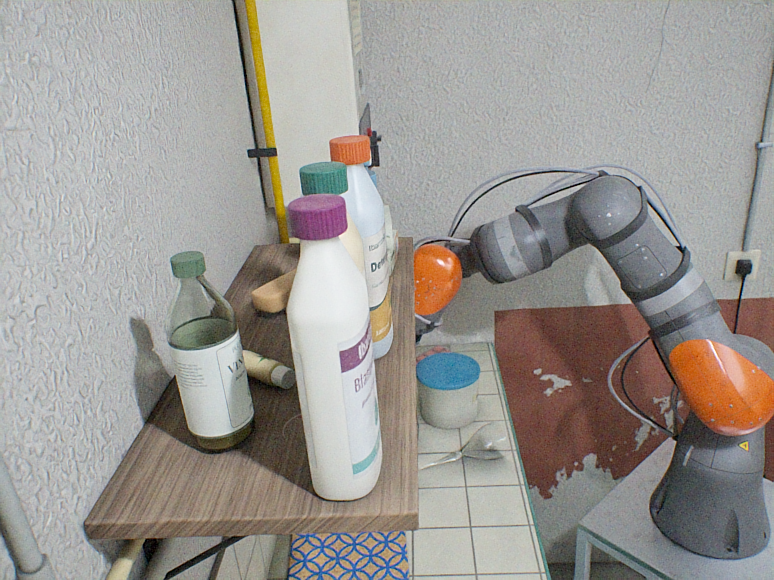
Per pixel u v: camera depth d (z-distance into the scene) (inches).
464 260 57.68
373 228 28.40
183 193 33.93
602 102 61.75
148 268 29.11
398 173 65.33
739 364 46.62
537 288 70.09
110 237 25.70
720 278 68.86
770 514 56.20
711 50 59.49
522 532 47.07
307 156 49.65
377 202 28.96
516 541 46.34
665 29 58.89
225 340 23.65
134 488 23.75
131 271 27.40
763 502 52.95
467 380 57.22
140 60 29.41
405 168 65.09
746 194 64.98
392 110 62.75
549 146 63.67
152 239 29.71
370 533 47.85
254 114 48.46
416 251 54.74
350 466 21.60
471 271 58.12
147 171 29.55
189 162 35.06
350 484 21.91
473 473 53.22
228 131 42.67
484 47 60.07
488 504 49.88
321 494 22.34
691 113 61.89
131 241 27.55
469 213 66.83
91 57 24.93
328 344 19.64
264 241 50.92
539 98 61.80
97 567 23.43
